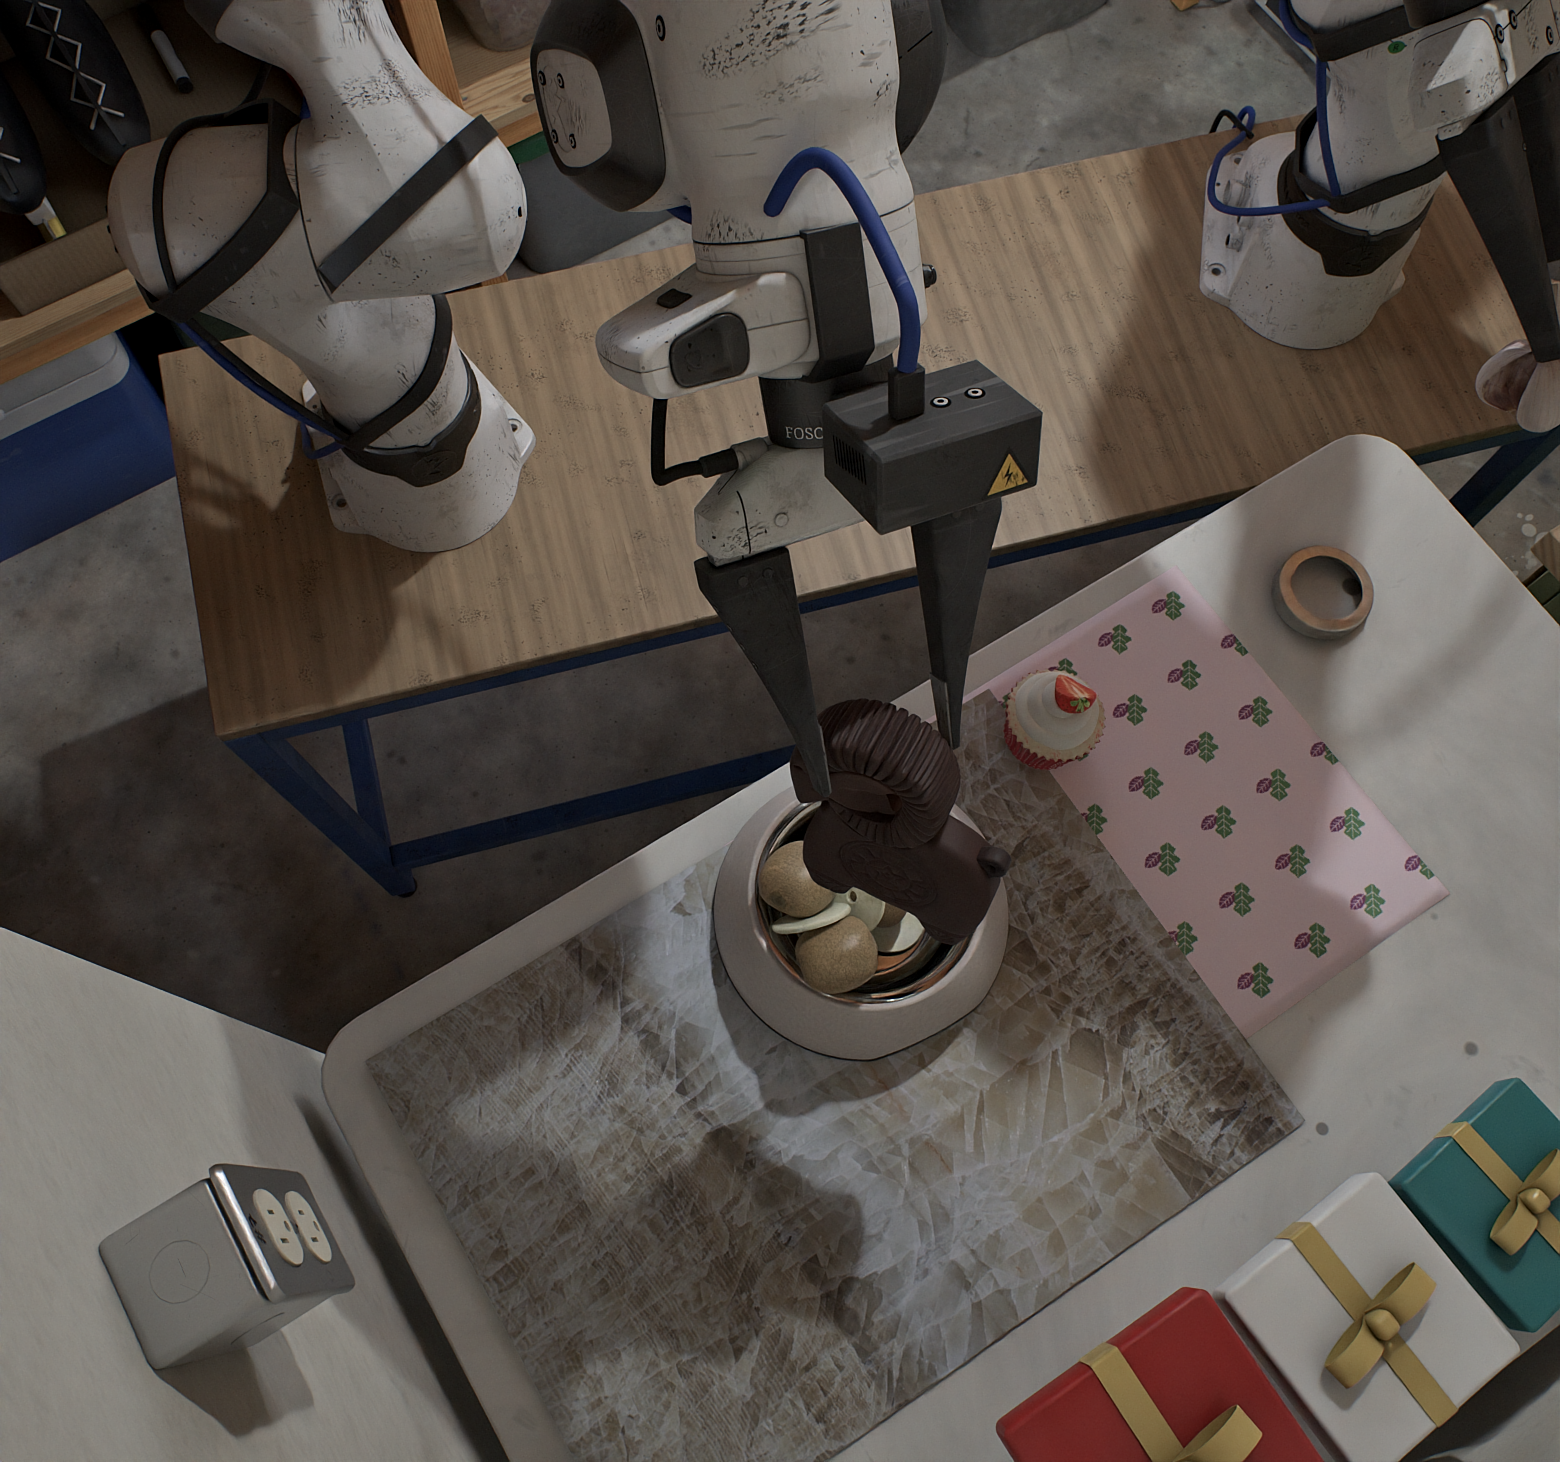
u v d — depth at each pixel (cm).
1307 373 124.5
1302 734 98.4
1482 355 125.5
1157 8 217.9
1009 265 127.9
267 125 84.6
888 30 49.4
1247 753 97.8
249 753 116.3
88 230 143.7
